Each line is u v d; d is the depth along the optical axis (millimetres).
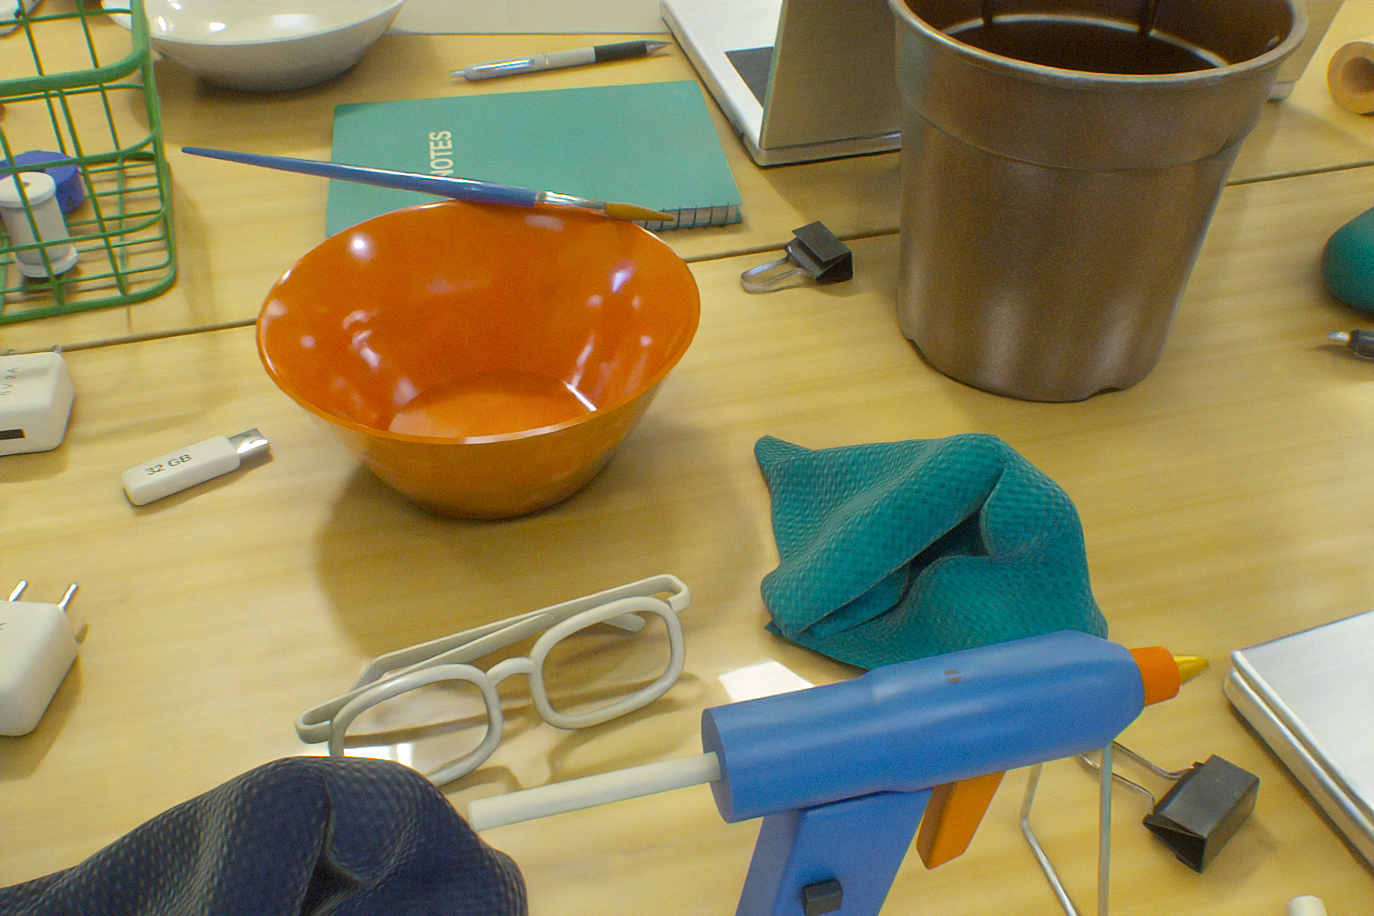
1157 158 528
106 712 485
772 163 777
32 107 844
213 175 778
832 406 616
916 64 554
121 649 507
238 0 925
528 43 913
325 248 585
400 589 530
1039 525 478
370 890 392
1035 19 642
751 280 694
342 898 389
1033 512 477
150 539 552
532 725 480
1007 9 640
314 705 487
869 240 723
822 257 683
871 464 539
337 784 380
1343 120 825
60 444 598
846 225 734
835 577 493
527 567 539
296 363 551
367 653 505
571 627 462
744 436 600
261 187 768
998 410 613
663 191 739
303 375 552
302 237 727
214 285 692
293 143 807
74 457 591
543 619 484
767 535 552
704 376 633
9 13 922
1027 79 510
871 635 506
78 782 462
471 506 541
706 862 438
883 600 508
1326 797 443
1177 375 632
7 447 587
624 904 427
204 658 504
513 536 552
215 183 771
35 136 815
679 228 733
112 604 525
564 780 462
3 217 674
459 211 613
